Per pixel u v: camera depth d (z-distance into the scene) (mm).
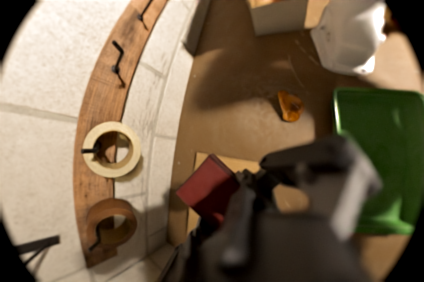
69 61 129
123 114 255
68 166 155
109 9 152
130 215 205
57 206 129
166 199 418
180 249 56
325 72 211
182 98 439
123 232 201
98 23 147
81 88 161
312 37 224
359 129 165
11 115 68
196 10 403
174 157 428
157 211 379
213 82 380
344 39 138
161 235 397
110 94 203
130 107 269
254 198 54
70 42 119
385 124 131
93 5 123
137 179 308
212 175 98
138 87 278
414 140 86
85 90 159
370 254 106
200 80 410
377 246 103
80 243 145
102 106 193
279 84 273
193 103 412
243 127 313
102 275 178
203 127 378
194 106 408
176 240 386
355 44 128
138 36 222
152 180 357
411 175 87
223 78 362
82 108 159
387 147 126
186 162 397
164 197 408
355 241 134
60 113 135
